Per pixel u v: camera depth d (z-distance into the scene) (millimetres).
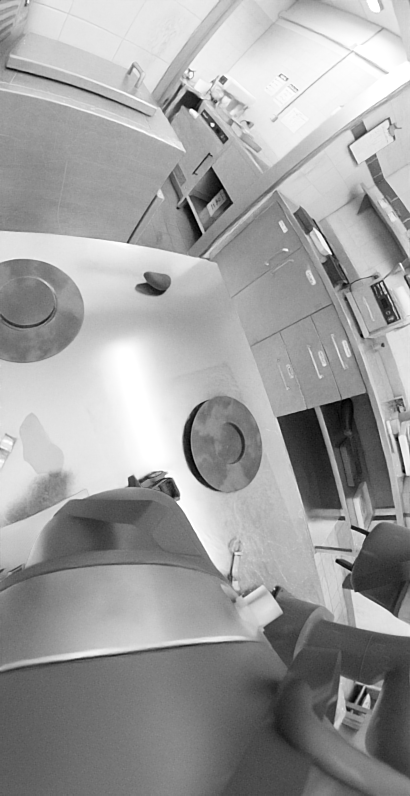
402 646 161
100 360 283
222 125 1422
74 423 243
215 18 312
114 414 276
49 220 471
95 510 67
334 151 1000
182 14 290
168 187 2095
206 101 1622
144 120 365
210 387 386
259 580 328
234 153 1442
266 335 1600
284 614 293
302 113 1463
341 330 1224
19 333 223
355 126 813
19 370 218
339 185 1303
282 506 412
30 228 465
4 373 207
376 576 138
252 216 1482
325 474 1922
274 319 1532
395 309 1128
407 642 163
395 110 671
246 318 1697
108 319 305
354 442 1598
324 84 1201
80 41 299
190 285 430
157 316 360
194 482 316
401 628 1452
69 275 283
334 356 1281
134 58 414
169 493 263
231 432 380
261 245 1485
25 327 227
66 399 244
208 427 343
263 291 1551
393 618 1535
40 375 232
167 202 1990
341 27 785
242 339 479
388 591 127
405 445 1228
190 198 1896
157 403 317
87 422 252
